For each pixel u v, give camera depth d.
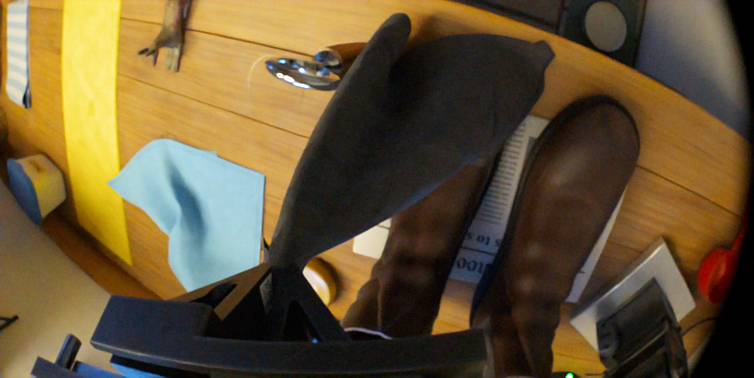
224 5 0.429
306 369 0.061
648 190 0.302
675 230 0.294
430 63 0.295
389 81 0.310
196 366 0.064
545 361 0.229
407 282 0.285
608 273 0.344
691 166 0.270
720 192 0.253
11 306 0.516
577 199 0.280
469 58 0.280
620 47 0.901
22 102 0.734
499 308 0.298
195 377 0.071
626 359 0.253
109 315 0.076
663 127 0.278
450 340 0.060
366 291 0.299
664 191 0.293
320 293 0.475
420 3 0.348
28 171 0.660
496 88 0.257
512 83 0.284
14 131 0.832
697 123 0.255
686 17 0.575
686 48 0.582
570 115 0.295
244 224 0.519
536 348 0.233
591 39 0.980
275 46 0.422
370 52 0.250
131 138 0.570
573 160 0.281
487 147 0.246
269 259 0.121
